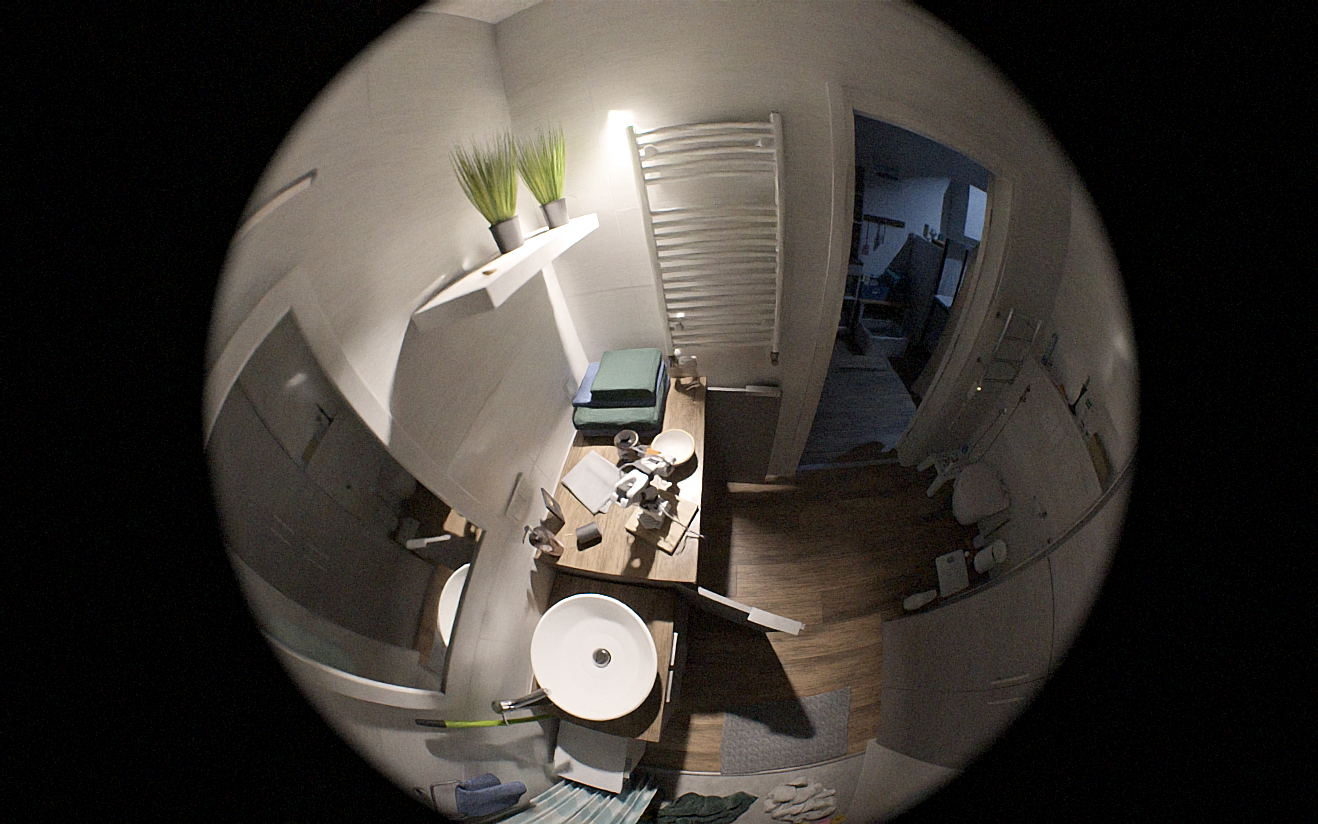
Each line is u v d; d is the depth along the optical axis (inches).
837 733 24.64
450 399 22.26
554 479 40.27
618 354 48.02
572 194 31.30
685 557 31.04
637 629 27.50
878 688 29.73
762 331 44.56
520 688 21.90
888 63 9.25
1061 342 19.79
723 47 14.80
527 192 30.20
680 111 22.57
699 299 38.72
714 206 29.25
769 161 24.08
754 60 15.71
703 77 18.66
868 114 17.64
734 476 73.33
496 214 20.26
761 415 55.24
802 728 28.49
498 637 22.31
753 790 17.68
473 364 25.31
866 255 99.30
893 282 94.18
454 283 20.13
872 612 43.84
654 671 22.67
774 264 33.58
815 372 48.35
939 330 92.25
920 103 12.09
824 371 48.23
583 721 20.45
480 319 25.90
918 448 60.70
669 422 46.14
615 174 29.30
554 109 21.81
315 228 5.50
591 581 35.67
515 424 32.25
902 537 53.89
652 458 32.67
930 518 54.36
